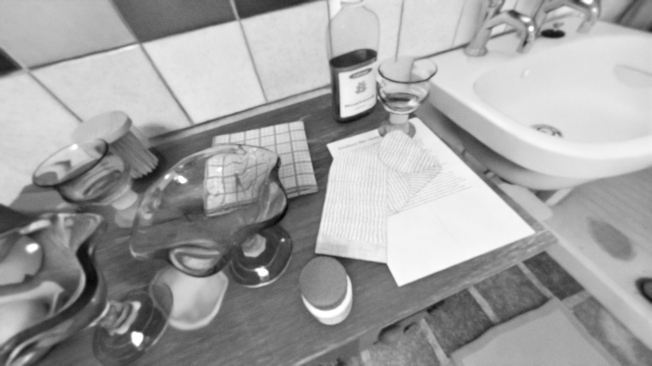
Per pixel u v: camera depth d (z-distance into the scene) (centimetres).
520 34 54.5
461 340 86.6
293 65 44.6
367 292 23.8
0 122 35.1
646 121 49.9
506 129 36.6
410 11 45.2
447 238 26.3
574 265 93.3
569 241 100.4
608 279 85.6
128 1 31.0
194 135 44.5
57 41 31.3
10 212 27.4
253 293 24.9
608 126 52.3
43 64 32.4
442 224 27.4
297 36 41.3
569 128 53.7
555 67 55.3
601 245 97.9
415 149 33.0
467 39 54.5
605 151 31.6
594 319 86.2
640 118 50.8
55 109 36.4
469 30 52.9
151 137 44.7
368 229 27.6
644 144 31.6
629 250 95.5
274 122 44.3
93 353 23.0
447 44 53.5
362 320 22.3
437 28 49.8
